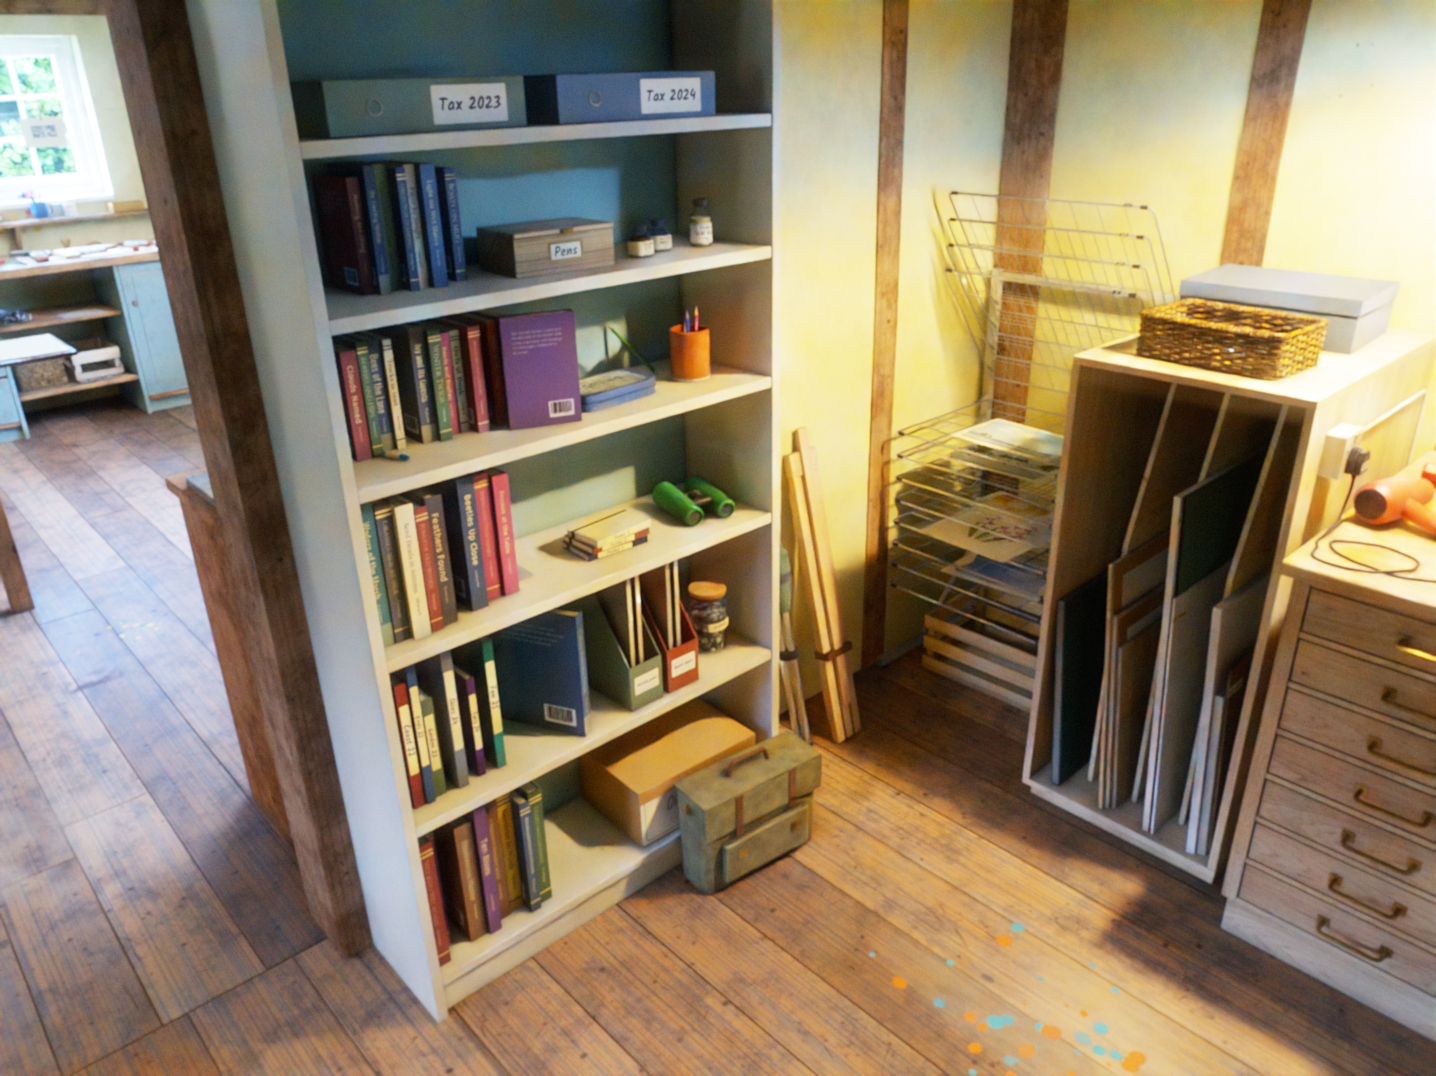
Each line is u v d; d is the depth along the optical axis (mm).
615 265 1857
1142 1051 1917
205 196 1574
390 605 1733
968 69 2719
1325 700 1877
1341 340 2109
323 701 1957
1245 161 2456
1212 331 2007
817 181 2464
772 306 2070
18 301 5807
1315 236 2399
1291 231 2433
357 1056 1949
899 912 2256
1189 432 2352
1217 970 2085
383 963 2157
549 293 1716
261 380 1698
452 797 1923
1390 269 2305
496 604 1887
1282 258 2465
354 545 1604
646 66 2040
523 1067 1921
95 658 3352
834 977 2098
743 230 2068
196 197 1566
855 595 3053
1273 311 2084
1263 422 2329
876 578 3087
